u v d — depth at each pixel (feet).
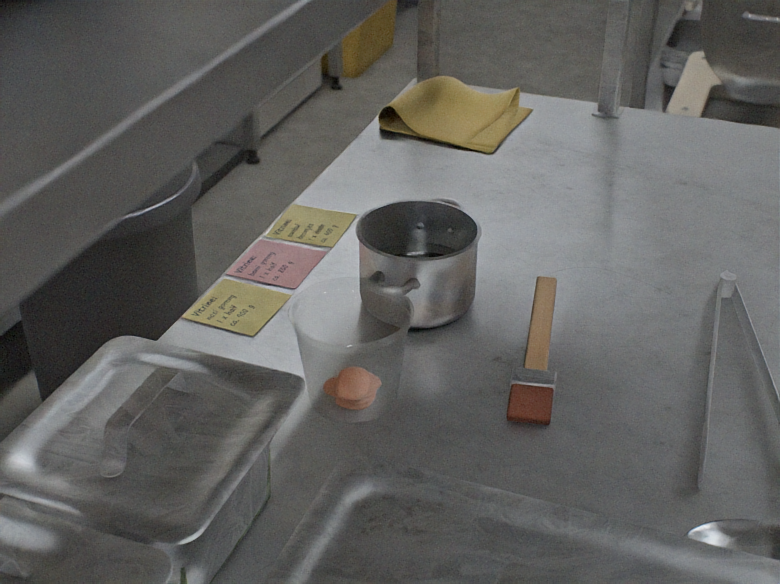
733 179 4.157
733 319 3.346
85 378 2.535
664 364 3.148
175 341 3.243
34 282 1.014
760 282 3.528
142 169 1.152
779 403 2.908
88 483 2.244
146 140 1.148
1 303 0.974
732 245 3.730
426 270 3.158
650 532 2.118
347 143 11.467
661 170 4.222
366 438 2.868
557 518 2.150
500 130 4.501
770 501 2.669
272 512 2.635
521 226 3.842
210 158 10.881
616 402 2.998
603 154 4.343
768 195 4.045
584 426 2.911
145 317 6.663
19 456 2.303
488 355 3.184
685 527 2.594
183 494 2.217
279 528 2.589
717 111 8.705
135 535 2.192
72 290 6.427
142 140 1.141
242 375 2.545
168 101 1.176
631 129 4.549
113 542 2.093
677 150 4.376
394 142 4.437
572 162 4.281
